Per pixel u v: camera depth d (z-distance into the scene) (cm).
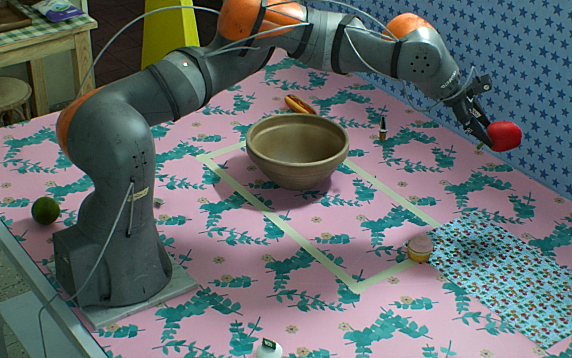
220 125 278.9
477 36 257.7
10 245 226.8
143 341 198.7
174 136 272.7
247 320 205.1
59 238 201.1
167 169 257.3
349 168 259.8
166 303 209.4
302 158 260.0
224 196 246.5
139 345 197.6
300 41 205.8
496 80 256.9
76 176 253.2
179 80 197.5
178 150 266.1
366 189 250.9
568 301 212.8
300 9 206.8
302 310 208.4
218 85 205.0
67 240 200.6
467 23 259.4
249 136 248.4
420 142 273.0
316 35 206.1
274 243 229.4
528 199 248.6
